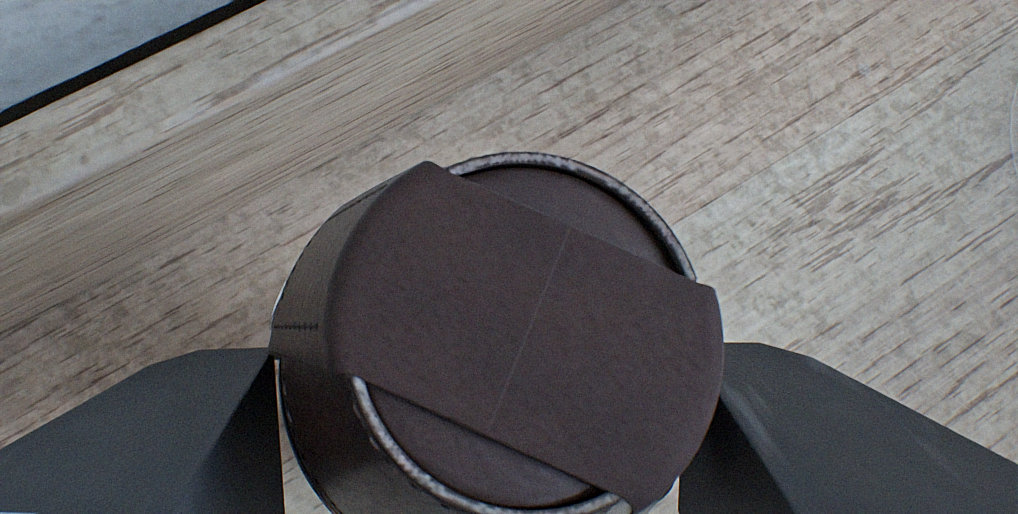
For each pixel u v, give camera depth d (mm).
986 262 253
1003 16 277
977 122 265
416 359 72
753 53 265
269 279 233
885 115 263
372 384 71
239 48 175
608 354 73
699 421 72
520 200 78
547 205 78
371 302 73
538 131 251
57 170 165
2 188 163
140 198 191
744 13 269
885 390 239
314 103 198
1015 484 77
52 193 166
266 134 198
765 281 245
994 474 79
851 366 240
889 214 254
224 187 214
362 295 73
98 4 171
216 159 195
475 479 71
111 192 180
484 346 72
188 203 210
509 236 75
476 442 72
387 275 73
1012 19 277
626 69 260
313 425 88
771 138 258
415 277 73
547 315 74
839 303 245
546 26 241
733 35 266
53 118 168
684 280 76
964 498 75
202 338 227
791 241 249
